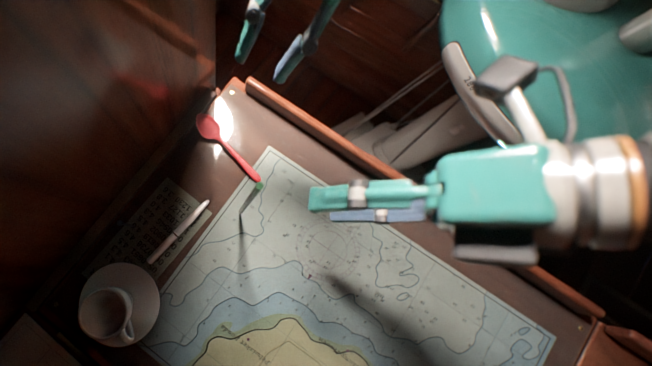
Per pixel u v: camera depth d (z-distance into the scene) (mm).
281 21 1288
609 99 322
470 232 169
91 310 332
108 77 235
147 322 358
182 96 376
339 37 1168
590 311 344
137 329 358
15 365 364
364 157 381
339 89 1372
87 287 367
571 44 335
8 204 232
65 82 201
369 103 1356
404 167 993
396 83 1177
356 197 208
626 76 326
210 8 297
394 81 1175
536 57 337
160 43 264
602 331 363
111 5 192
